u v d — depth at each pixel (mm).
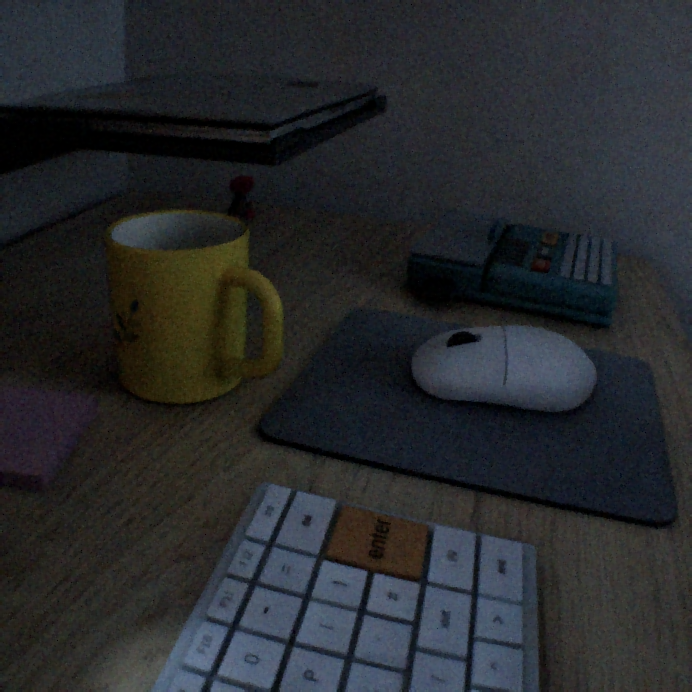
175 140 426
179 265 345
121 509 302
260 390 408
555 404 383
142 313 358
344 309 526
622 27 645
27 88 637
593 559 290
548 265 538
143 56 787
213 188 837
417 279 562
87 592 255
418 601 247
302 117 464
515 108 709
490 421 384
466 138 736
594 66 669
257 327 487
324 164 789
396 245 680
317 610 232
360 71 734
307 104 473
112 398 387
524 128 716
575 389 381
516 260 553
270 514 273
